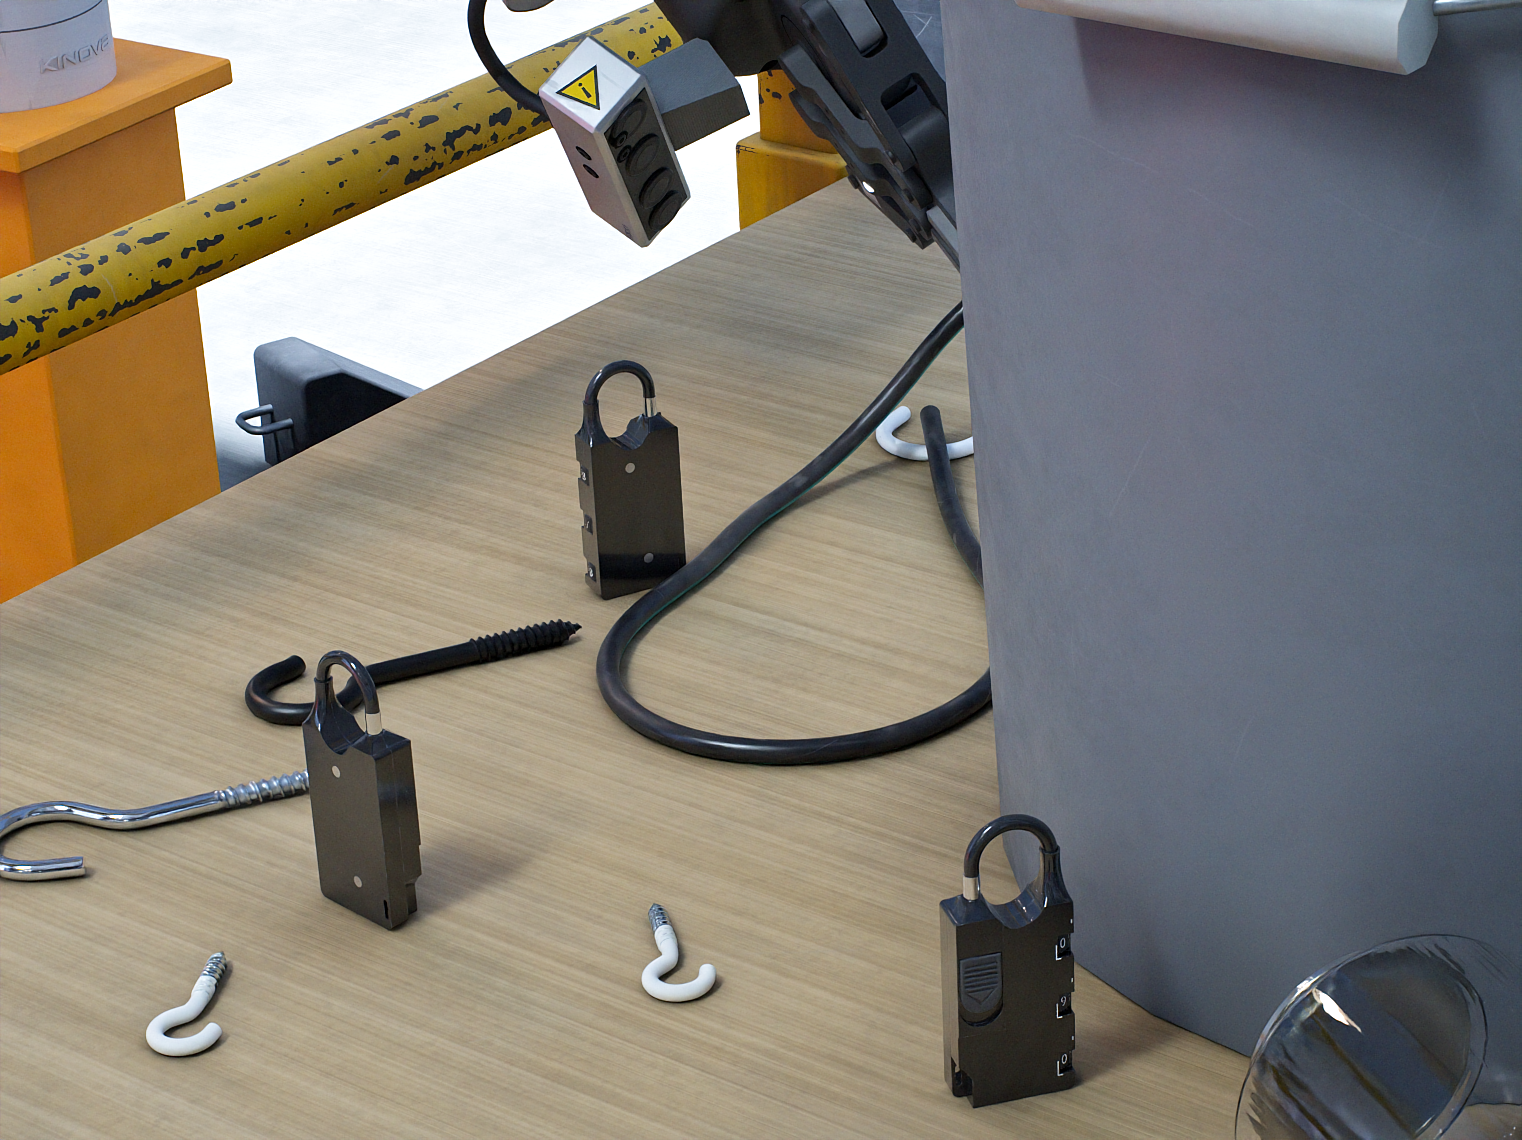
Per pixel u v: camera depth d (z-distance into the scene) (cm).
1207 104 76.2
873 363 125.2
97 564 113.8
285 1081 87.8
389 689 105.5
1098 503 83.4
